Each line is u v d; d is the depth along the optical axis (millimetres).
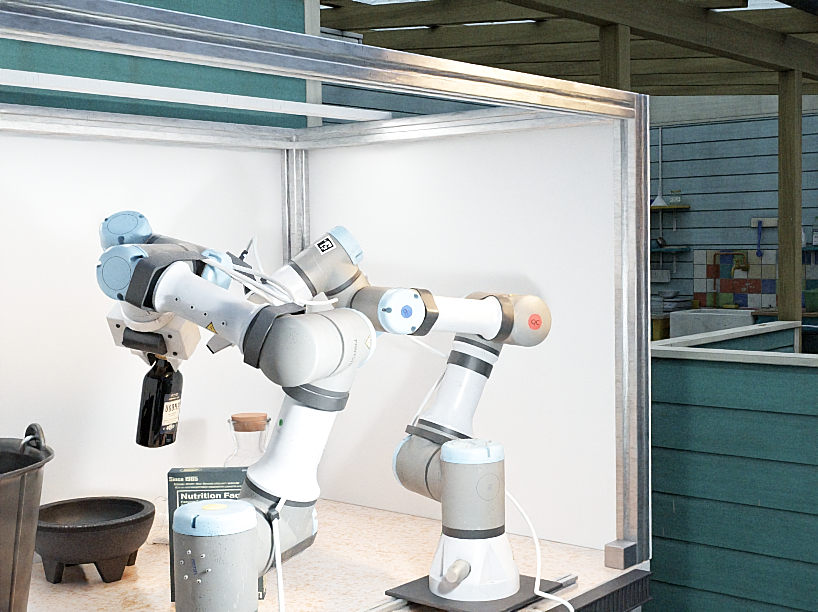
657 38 3681
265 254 2256
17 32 969
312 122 2438
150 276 1241
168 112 2153
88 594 1705
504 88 1519
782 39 4342
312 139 2233
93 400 1957
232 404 2198
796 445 2779
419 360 2129
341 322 1280
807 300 7082
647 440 1826
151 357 1564
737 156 7852
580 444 1914
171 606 1643
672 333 7618
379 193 2171
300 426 1310
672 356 2968
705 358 2909
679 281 8182
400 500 2177
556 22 4977
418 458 1676
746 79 6498
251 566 1238
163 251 1304
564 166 1906
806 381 2755
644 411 1818
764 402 2826
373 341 1339
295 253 2267
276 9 2356
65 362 1913
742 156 7831
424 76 1377
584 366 1902
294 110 1947
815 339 7569
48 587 1743
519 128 1912
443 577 1580
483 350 1714
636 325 1792
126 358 2007
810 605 2777
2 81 1538
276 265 2279
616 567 1790
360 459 2238
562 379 1930
